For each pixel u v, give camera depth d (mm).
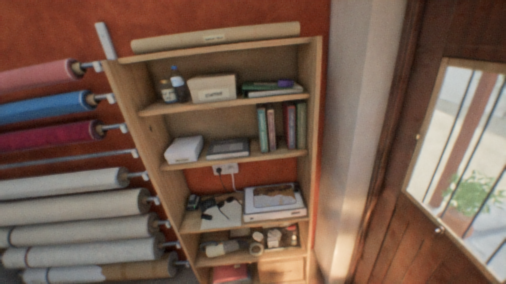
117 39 986
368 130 904
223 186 1434
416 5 630
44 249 1499
